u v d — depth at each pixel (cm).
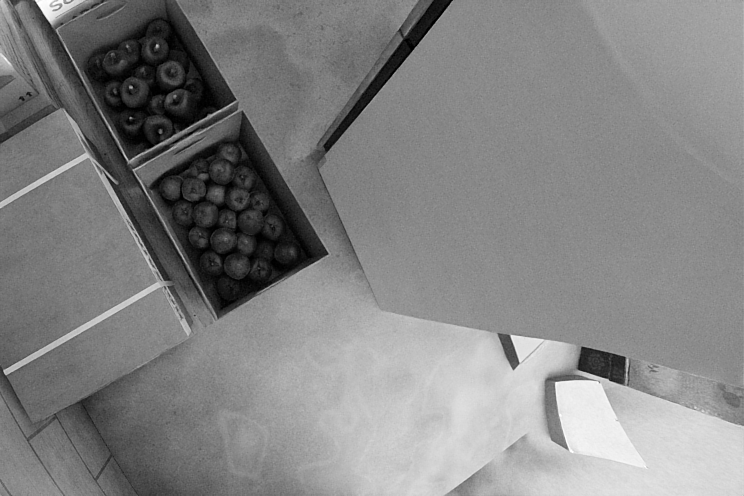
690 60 33.7
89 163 97.7
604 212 40.7
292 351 135.4
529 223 55.5
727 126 33.8
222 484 131.3
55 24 107.7
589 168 40.4
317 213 139.8
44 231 96.2
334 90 143.9
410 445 132.2
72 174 97.4
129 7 113.6
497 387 133.7
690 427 132.6
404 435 132.5
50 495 86.8
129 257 95.5
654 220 37.9
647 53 34.6
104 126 127.9
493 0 43.6
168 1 114.4
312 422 133.2
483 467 130.6
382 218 107.5
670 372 120.7
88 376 93.0
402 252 103.9
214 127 104.4
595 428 126.6
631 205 38.5
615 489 130.4
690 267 38.1
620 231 40.2
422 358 135.1
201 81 121.2
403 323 136.2
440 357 135.0
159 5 119.8
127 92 115.4
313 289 137.3
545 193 49.5
